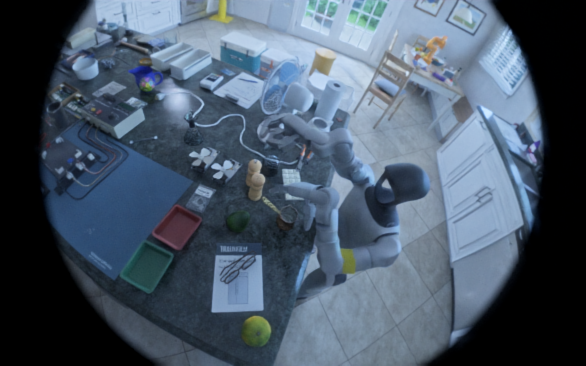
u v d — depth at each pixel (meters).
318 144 0.530
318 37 4.549
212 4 4.276
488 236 1.515
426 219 2.152
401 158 2.707
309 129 0.555
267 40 4.160
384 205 0.624
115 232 0.652
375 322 1.426
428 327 1.449
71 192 0.686
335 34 4.392
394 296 1.577
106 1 2.256
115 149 0.846
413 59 3.149
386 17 3.858
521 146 1.852
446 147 2.636
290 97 0.893
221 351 0.529
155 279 0.600
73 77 1.073
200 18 4.229
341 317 1.412
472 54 3.678
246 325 0.545
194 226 0.737
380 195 0.665
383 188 0.676
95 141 0.850
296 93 0.882
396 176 0.566
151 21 3.119
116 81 1.129
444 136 3.104
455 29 3.536
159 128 0.985
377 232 0.659
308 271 1.580
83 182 0.724
